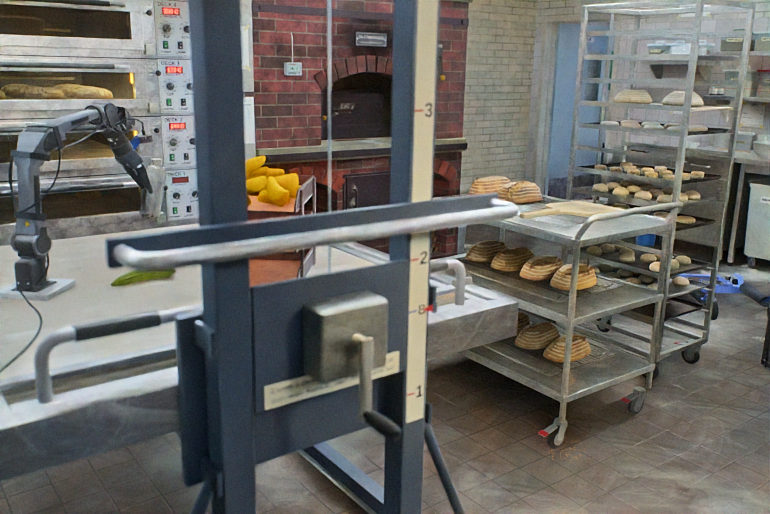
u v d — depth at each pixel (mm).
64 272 2197
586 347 3230
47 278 2001
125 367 1519
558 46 8027
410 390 1647
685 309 3787
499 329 1935
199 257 1149
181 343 1367
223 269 1304
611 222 3061
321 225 1390
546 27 7919
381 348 1463
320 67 4758
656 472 2830
